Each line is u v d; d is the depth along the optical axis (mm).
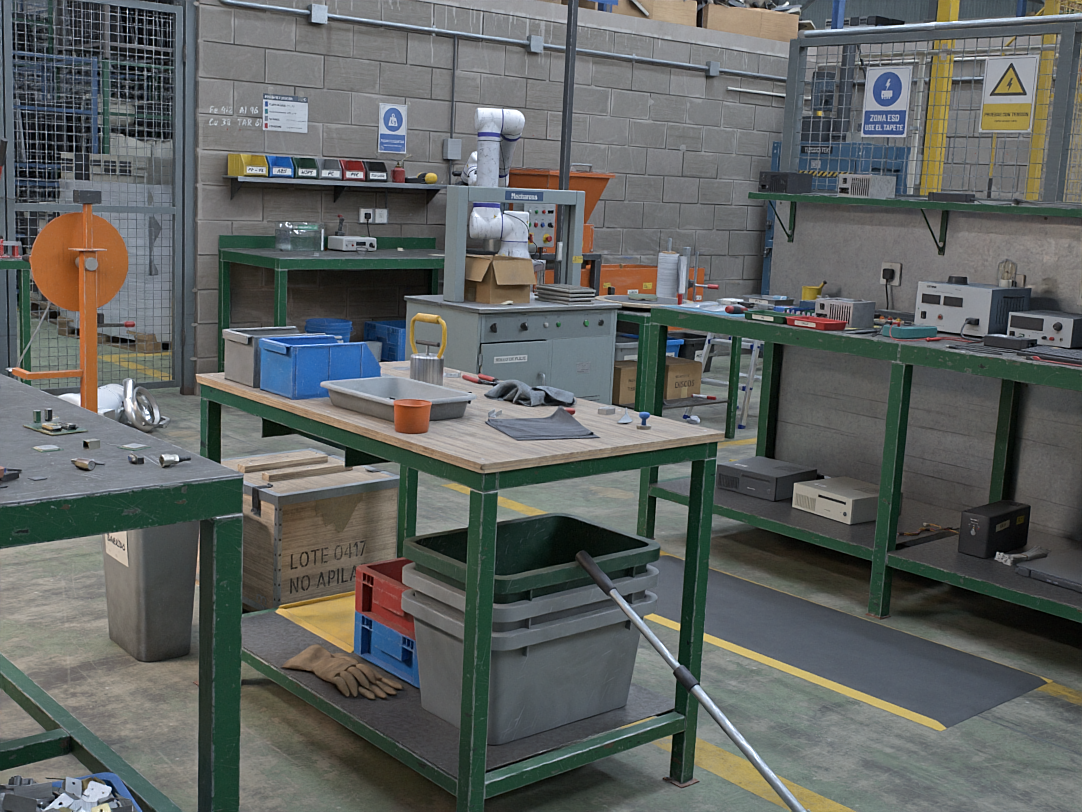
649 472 4976
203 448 3313
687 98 9955
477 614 2494
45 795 1850
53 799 1865
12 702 3256
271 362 3060
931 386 4863
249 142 7642
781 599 4349
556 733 2817
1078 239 4396
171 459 2019
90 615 3902
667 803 2895
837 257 5140
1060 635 4159
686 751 2974
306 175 7665
